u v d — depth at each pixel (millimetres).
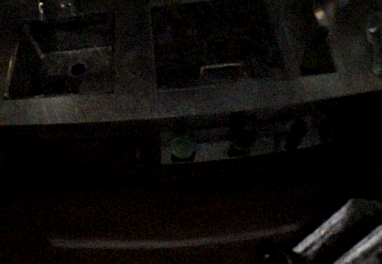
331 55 879
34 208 1754
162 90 976
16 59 1201
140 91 995
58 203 1741
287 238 1302
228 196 1531
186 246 1444
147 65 1039
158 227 1540
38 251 1603
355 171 1355
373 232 819
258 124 996
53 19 1260
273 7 1038
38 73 1383
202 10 1104
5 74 1161
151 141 1190
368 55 831
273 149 1034
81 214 1677
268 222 1385
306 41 1079
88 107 1008
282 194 1442
